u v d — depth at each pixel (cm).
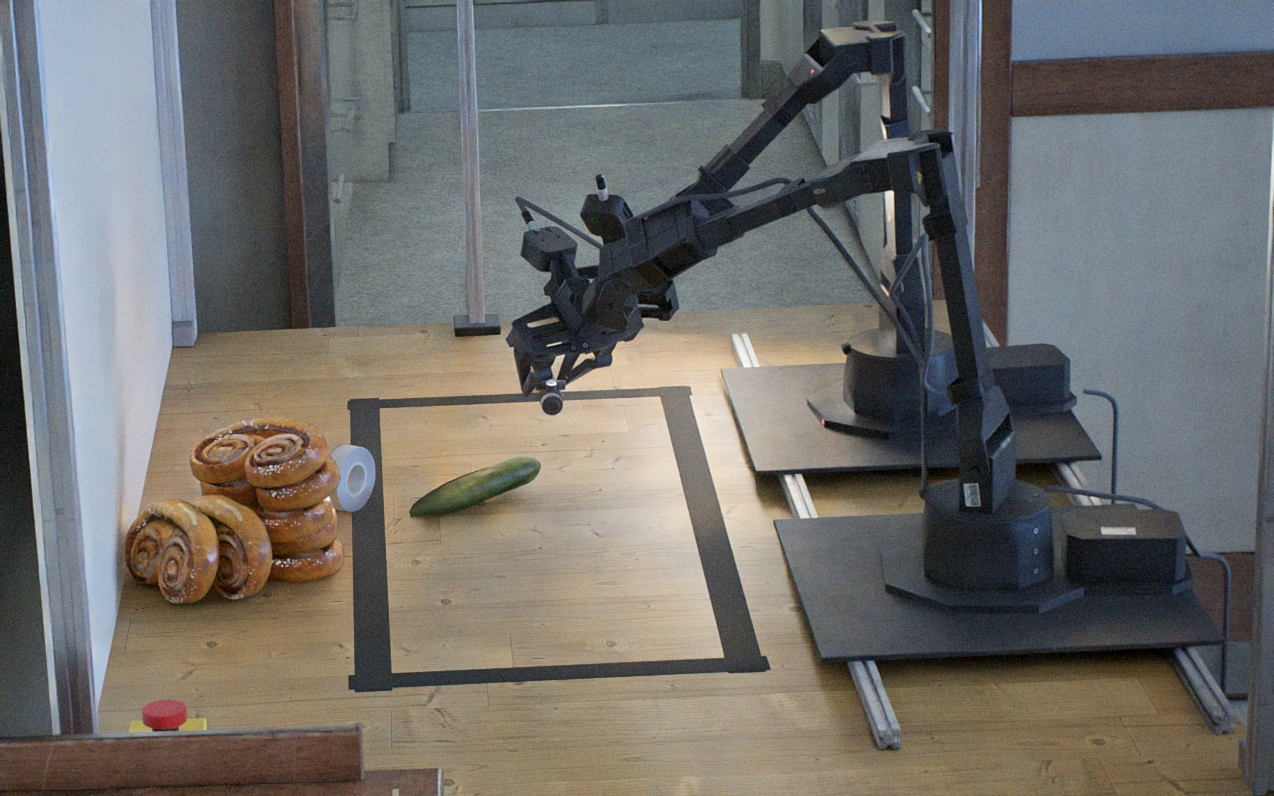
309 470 327.9
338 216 695.3
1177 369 468.0
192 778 261.3
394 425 379.8
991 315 465.2
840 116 735.9
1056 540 326.1
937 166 304.2
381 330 417.6
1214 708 286.0
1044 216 461.1
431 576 331.8
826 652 300.9
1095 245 462.3
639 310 349.6
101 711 302.1
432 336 413.9
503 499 353.3
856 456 353.6
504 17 999.6
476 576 331.2
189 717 299.8
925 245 304.4
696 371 394.5
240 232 469.0
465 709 298.6
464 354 405.8
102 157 331.5
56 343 259.9
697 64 935.8
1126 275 463.6
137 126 376.4
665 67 933.9
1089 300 464.9
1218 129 456.4
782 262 728.6
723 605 320.4
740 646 310.0
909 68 612.0
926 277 304.5
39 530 265.1
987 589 311.4
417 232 768.7
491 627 317.7
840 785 279.1
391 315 702.3
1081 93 454.4
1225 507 474.6
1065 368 364.9
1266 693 270.2
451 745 291.0
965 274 308.1
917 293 358.8
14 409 347.5
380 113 813.2
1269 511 265.0
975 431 308.5
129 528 334.5
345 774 260.8
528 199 794.1
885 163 304.2
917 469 356.5
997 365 364.9
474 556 336.8
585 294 329.2
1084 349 467.3
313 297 472.7
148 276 382.5
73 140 303.4
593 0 997.3
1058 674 300.0
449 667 308.4
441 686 304.1
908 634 304.1
